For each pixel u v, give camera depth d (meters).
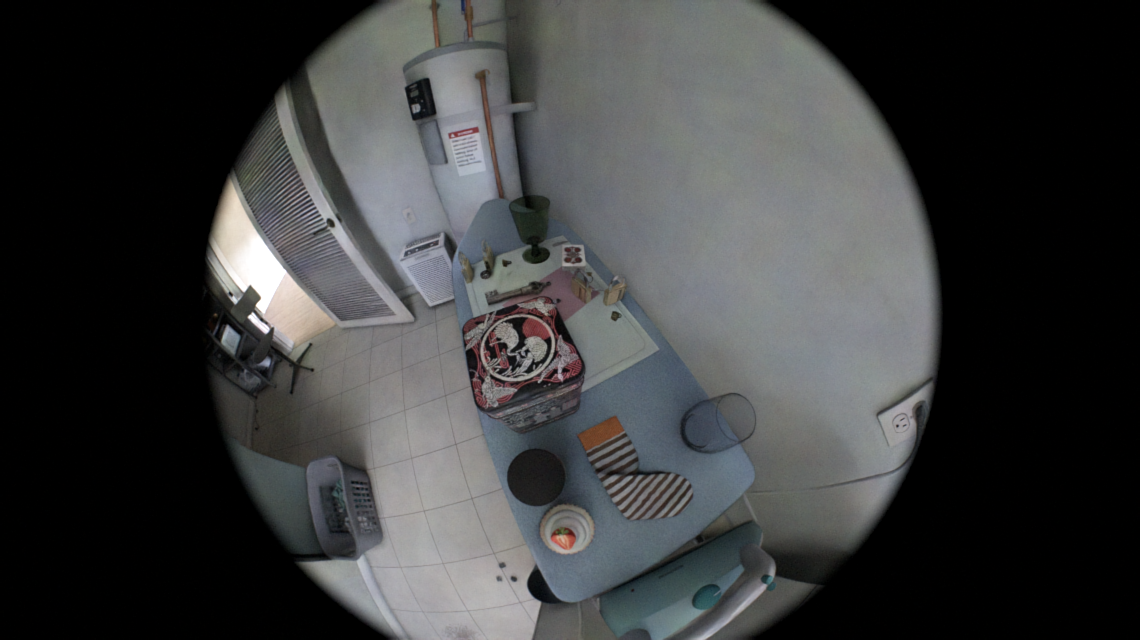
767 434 0.331
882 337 0.115
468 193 0.892
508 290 0.486
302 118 0.369
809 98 0.096
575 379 0.197
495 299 0.445
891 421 0.086
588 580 0.180
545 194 1.074
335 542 0.408
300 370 1.148
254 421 0.698
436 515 0.771
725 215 0.305
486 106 0.612
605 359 0.386
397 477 0.856
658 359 0.387
